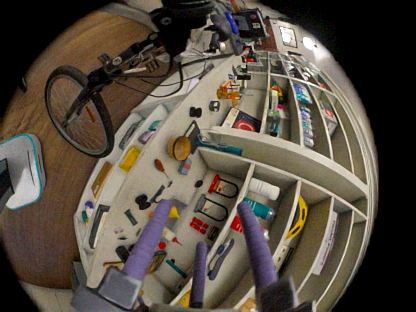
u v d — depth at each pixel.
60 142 0.541
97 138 0.818
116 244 0.449
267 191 0.472
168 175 0.594
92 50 0.302
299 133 0.446
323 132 0.359
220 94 0.674
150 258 0.070
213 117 0.743
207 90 0.581
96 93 0.275
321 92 0.362
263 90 0.998
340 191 0.282
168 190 0.636
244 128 0.788
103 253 0.393
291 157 0.495
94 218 0.567
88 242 0.548
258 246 0.064
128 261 0.061
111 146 0.545
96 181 0.812
